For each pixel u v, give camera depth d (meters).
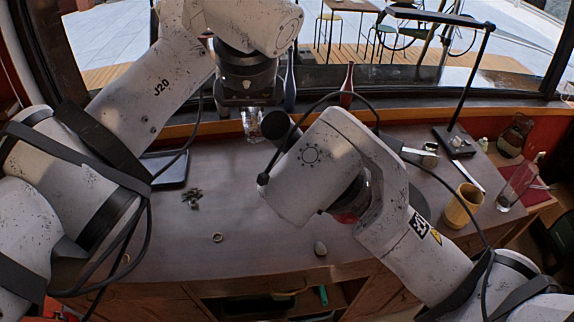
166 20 0.236
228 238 0.600
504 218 0.626
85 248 0.177
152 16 2.206
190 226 0.618
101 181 0.191
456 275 0.236
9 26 0.470
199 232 0.608
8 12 0.450
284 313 0.885
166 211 0.645
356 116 0.861
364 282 0.735
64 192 0.167
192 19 0.277
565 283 1.145
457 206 0.575
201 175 0.733
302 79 1.005
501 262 0.231
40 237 0.139
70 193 0.170
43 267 0.136
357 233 0.271
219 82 0.449
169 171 0.736
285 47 0.300
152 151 0.800
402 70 1.101
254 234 0.609
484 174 0.745
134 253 0.558
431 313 0.249
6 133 0.140
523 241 1.447
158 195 0.680
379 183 0.271
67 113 0.187
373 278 0.717
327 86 0.971
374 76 1.043
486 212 0.643
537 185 0.824
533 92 1.008
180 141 0.825
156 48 0.229
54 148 0.168
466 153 0.787
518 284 0.206
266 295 0.928
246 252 0.576
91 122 0.198
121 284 0.510
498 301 0.207
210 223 0.626
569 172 1.113
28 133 0.153
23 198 0.139
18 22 0.490
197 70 0.246
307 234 0.611
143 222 0.619
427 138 0.861
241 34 0.273
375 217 0.260
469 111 0.913
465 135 0.881
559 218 1.245
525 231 1.501
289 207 0.263
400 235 0.247
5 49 0.481
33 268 0.125
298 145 0.277
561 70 0.878
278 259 0.566
